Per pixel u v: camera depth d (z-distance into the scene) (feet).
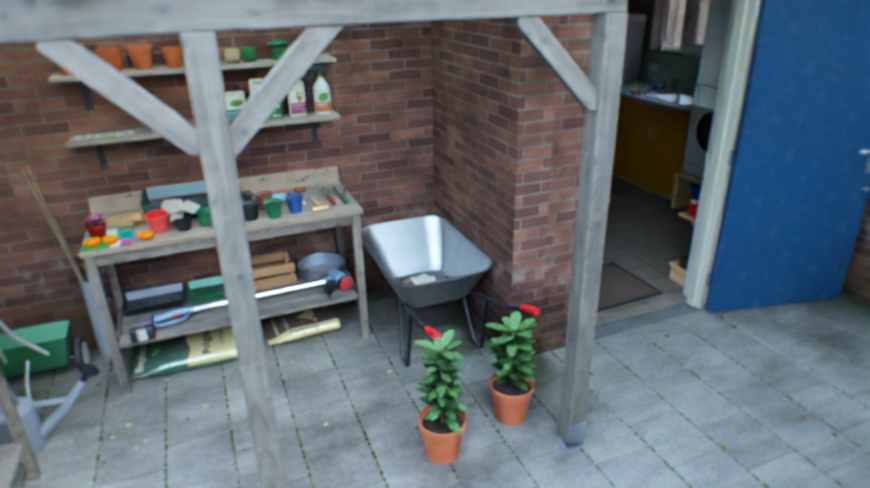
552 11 6.307
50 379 10.855
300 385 10.622
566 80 6.715
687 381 10.564
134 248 9.527
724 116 11.251
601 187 7.391
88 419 9.852
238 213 5.767
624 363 11.063
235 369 11.079
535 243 10.372
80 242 10.888
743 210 11.728
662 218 17.513
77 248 10.906
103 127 10.346
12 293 10.754
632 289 13.587
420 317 12.670
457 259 11.915
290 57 5.491
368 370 10.999
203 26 5.097
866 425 9.419
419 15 5.780
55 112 9.982
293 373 10.944
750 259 12.227
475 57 10.329
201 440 9.378
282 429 9.588
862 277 12.831
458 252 11.938
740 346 11.496
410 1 5.697
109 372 11.049
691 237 16.235
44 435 9.201
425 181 13.166
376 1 5.576
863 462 8.708
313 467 8.834
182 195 11.150
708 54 12.258
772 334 11.852
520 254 10.333
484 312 10.976
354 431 9.526
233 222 5.780
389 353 11.487
